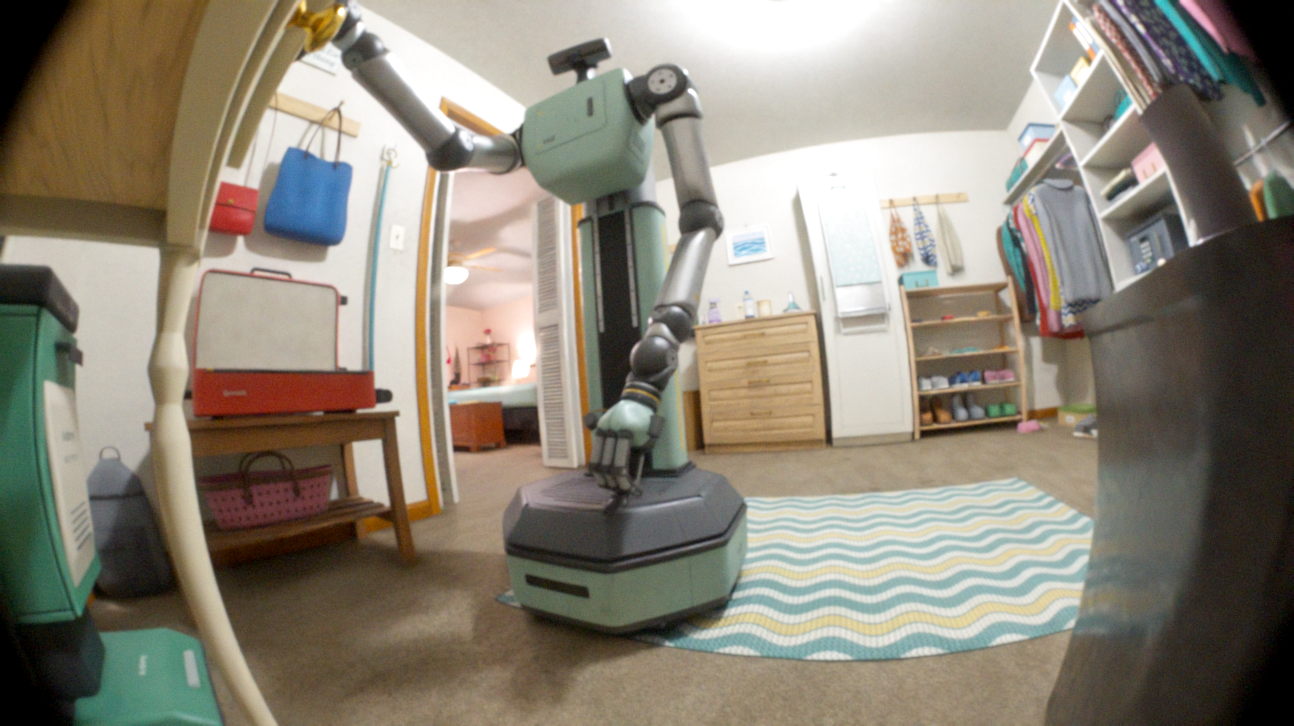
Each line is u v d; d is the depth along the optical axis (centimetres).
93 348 30.7
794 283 289.6
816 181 238.4
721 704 42.3
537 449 368.7
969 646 38.5
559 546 62.7
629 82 72.9
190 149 8.7
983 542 69.5
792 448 251.1
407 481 138.0
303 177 91.1
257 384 60.2
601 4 137.5
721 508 73.2
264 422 61.8
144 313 47.9
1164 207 59.5
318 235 99.8
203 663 23.5
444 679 46.5
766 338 256.8
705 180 75.3
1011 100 159.9
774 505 136.0
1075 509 64.3
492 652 56.4
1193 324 5.9
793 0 131.1
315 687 35.0
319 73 91.0
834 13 135.2
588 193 90.4
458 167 64.6
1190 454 6.4
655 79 70.5
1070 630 28.9
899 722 30.0
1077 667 15.1
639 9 143.1
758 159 298.9
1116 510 16.2
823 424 239.4
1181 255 5.8
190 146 8.5
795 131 258.0
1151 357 11.0
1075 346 175.5
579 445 258.1
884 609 57.3
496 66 171.5
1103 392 20.7
